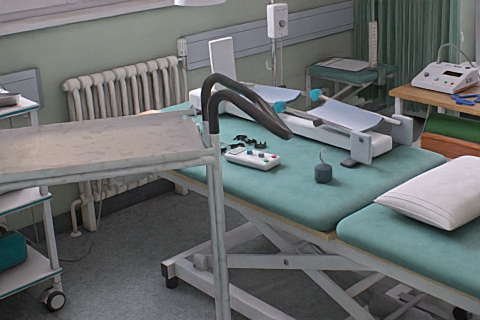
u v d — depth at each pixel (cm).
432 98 370.7
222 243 200.1
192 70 379.2
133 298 286.7
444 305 251.8
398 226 204.2
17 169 176.0
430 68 395.8
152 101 358.1
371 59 418.6
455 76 382.4
